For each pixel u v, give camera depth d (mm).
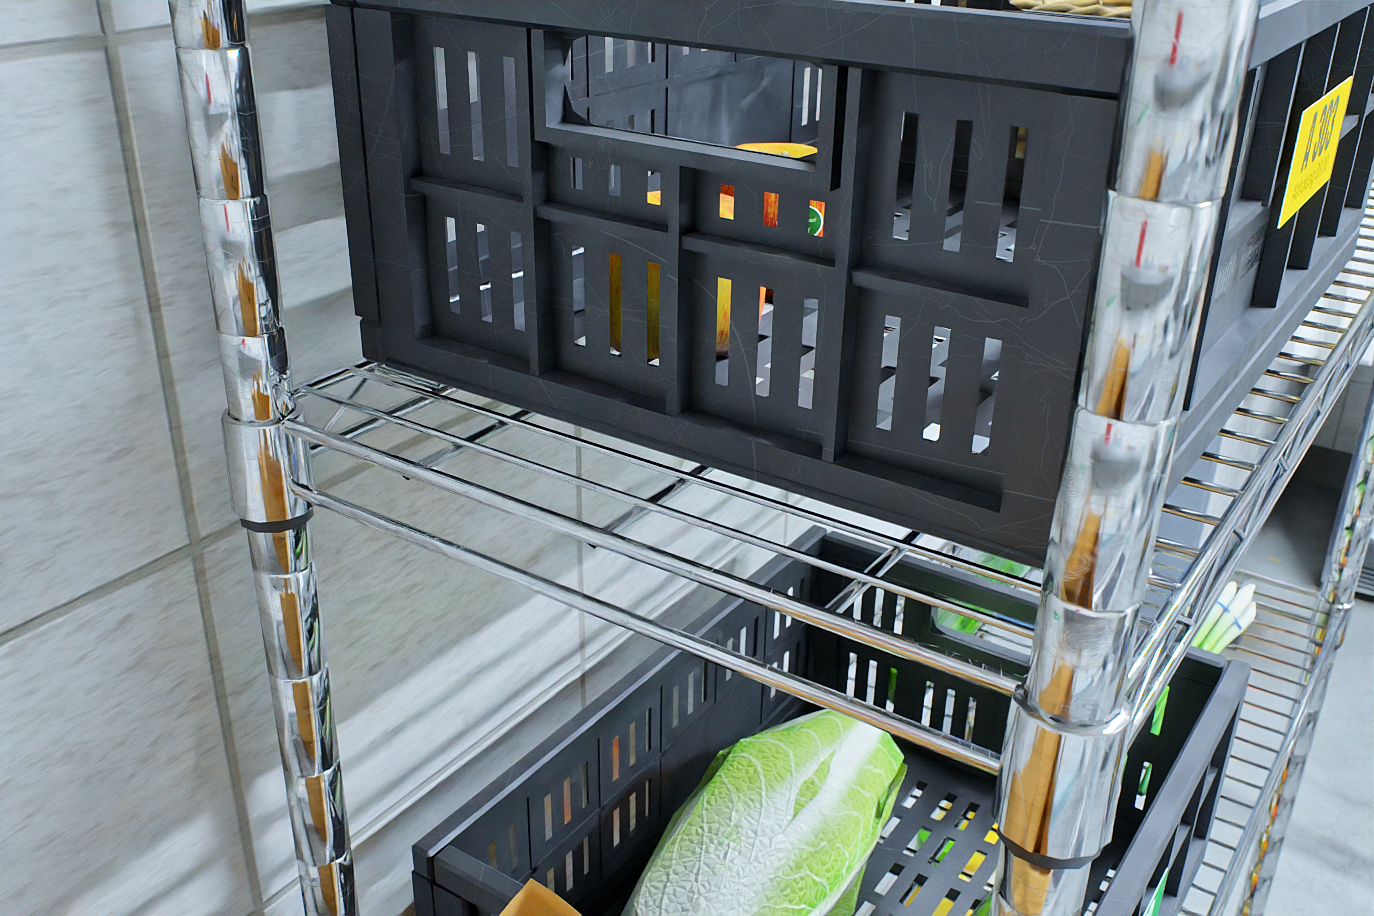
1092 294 293
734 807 718
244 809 603
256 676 587
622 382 463
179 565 536
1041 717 336
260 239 463
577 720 725
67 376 472
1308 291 571
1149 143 270
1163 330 285
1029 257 362
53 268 456
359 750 660
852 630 373
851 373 408
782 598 385
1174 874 776
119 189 469
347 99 475
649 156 410
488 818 664
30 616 484
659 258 434
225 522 550
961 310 380
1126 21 685
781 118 730
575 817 743
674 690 926
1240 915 1320
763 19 371
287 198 533
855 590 397
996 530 388
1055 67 330
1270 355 526
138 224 479
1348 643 2837
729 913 671
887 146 374
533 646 765
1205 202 275
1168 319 284
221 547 551
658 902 671
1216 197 276
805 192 395
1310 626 1174
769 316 567
